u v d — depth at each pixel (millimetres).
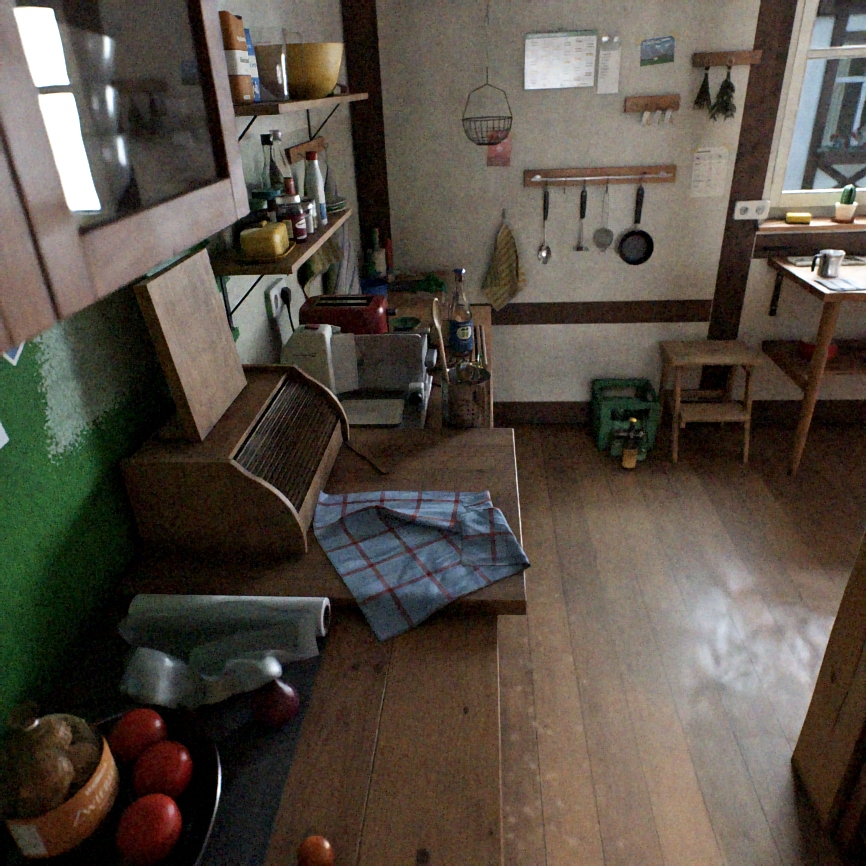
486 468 1378
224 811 774
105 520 1078
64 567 973
